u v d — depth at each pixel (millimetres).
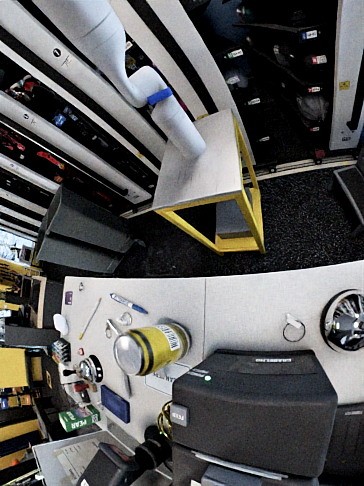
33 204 1630
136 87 277
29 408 2357
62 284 1152
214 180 450
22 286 1965
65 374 333
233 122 486
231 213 923
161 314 292
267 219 1043
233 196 435
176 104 356
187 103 696
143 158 1103
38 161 1206
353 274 151
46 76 386
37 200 1763
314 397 62
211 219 1278
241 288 234
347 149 737
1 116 435
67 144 882
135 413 244
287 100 897
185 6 241
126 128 841
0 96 354
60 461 100
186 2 225
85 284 472
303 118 792
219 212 967
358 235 679
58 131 763
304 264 840
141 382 265
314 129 754
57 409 1849
